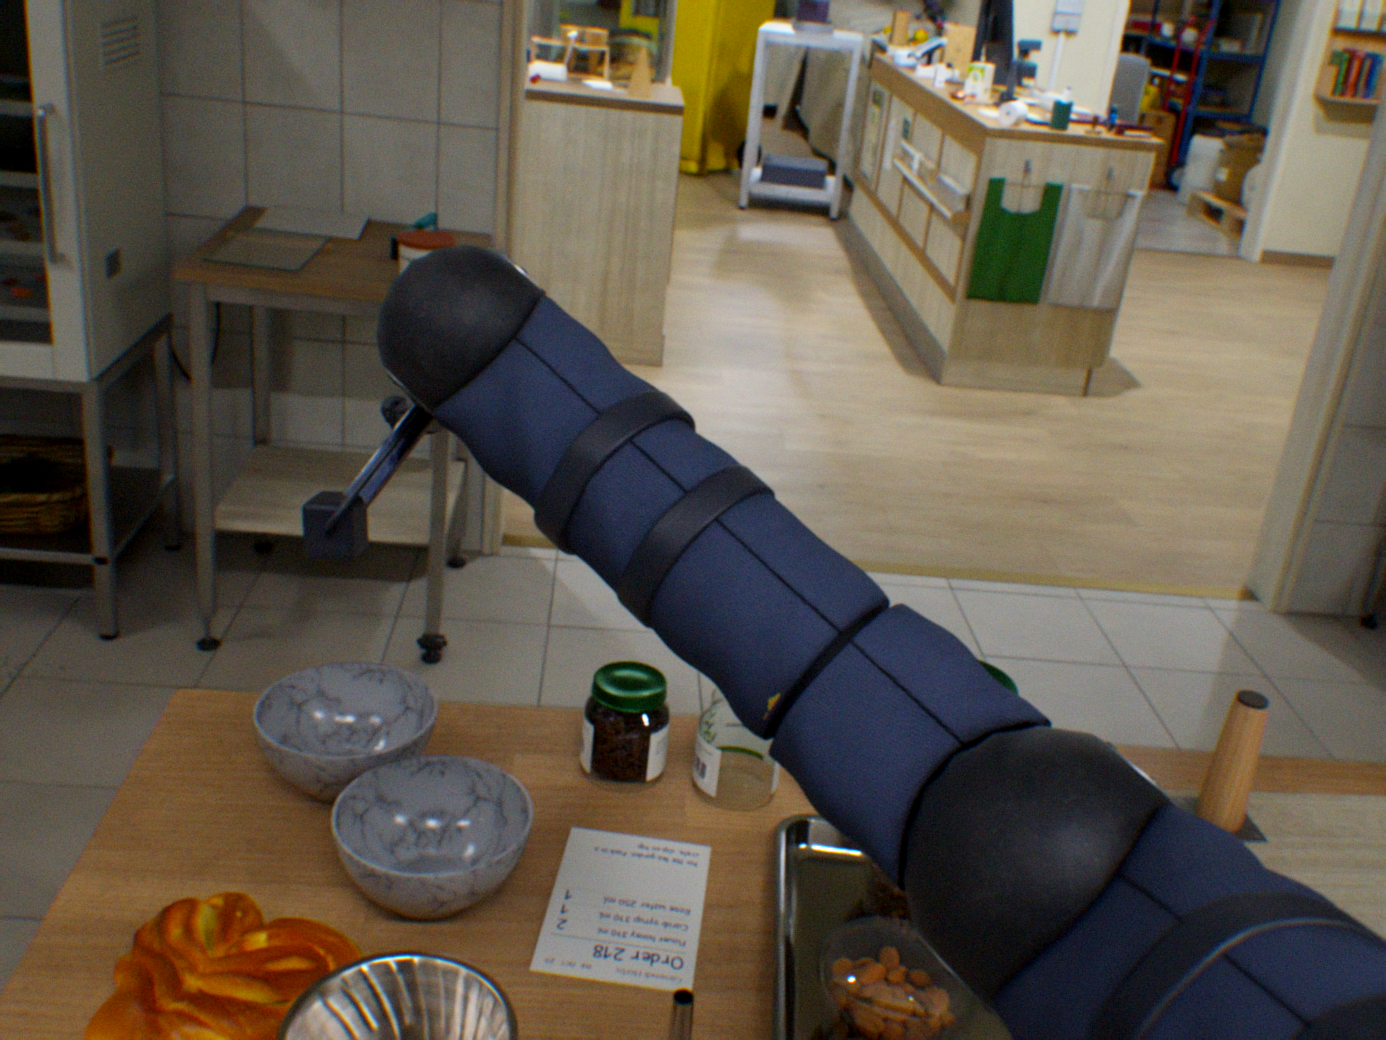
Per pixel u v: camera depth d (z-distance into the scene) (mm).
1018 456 4401
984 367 4994
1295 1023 308
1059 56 7195
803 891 982
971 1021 884
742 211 7605
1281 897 351
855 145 8077
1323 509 3431
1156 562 3738
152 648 2817
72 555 2751
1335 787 1187
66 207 2457
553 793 1061
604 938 919
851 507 3871
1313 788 1182
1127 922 375
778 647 480
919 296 5460
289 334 3137
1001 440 4527
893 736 464
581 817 1037
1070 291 4869
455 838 975
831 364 5124
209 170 2991
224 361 3155
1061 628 3315
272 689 1041
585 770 1092
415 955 762
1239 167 8515
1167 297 6679
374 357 3167
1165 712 2999
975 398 4916
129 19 2651
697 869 993
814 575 493
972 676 472
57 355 2559
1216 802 1070
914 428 4550
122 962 824
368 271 2631
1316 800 1133
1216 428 4871
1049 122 4727
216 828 985
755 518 501
